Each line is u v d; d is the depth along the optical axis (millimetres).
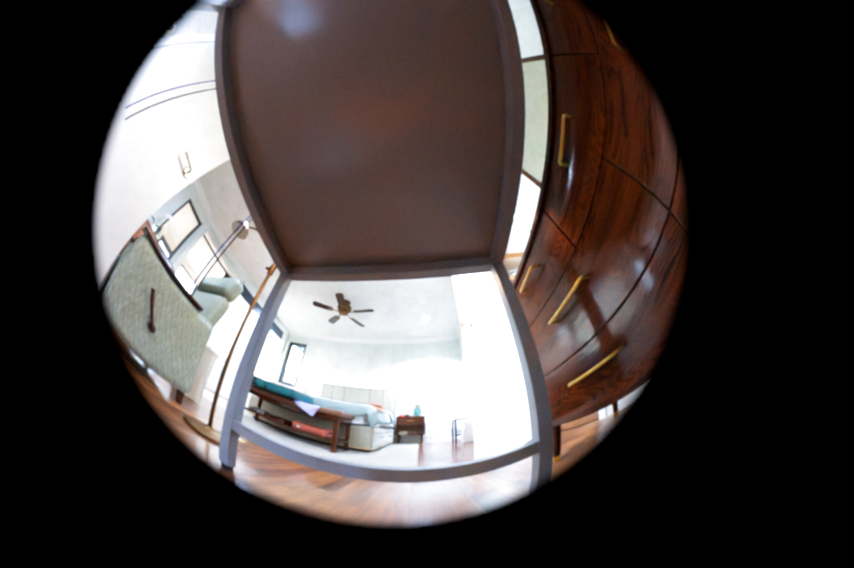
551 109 373
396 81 388
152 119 315
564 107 325
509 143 425
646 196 130
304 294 3470
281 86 384
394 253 667
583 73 197
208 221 2517
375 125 451
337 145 481
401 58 354
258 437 208
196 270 3589
